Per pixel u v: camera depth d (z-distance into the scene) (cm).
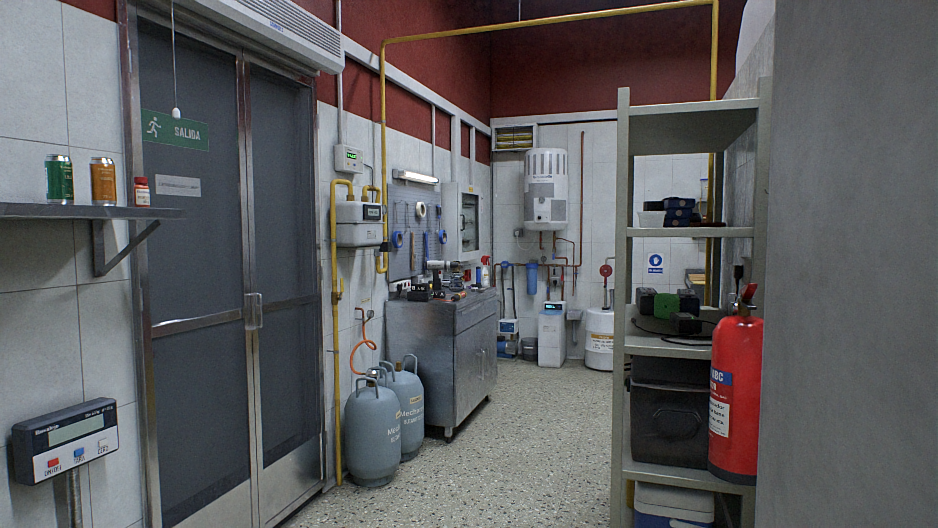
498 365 520.1
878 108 21.2
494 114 555.9
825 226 27.2
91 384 157.4
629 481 227.7
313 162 257.5
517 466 300.5
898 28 19.6
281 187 235.7
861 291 22.5
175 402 184.0
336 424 275.9
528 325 560.4
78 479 147.1
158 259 176.4
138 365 171.2
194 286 202.4
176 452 184.7
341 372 289.9
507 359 535.7
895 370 19.3
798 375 31.3
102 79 158.6
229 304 207.4
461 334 331.2
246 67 212.0
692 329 186.0
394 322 334.9
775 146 38.0
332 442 282.7
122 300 166.4
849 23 24.4
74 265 151.9
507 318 567.2
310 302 263.6
